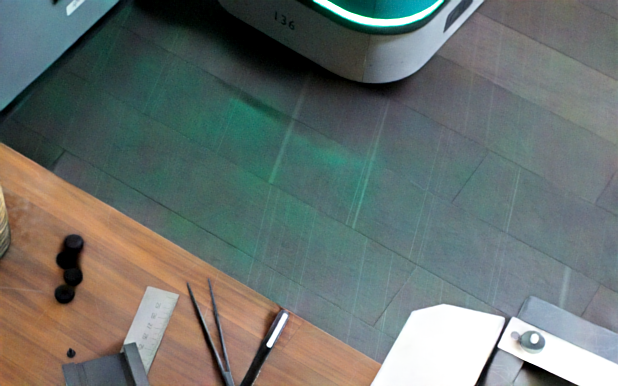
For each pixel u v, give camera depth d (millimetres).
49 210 977
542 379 696
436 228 1931
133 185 1938
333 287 1858
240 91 2058
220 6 2163
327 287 1857
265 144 2000
